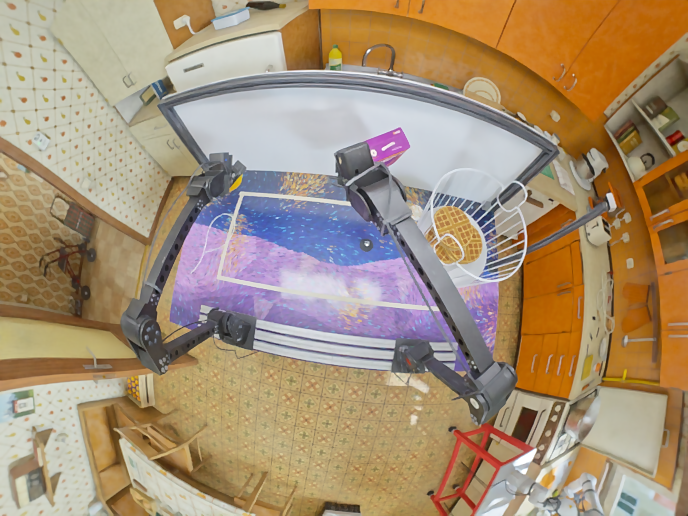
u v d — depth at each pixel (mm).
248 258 951
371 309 899
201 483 1023
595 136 691
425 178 962
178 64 545
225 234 980
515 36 372
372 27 797
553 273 1178
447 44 781
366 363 814
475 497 776
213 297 902
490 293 913
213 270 934
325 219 1000
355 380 1473
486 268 945
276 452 1273
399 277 934
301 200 1025
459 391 400
